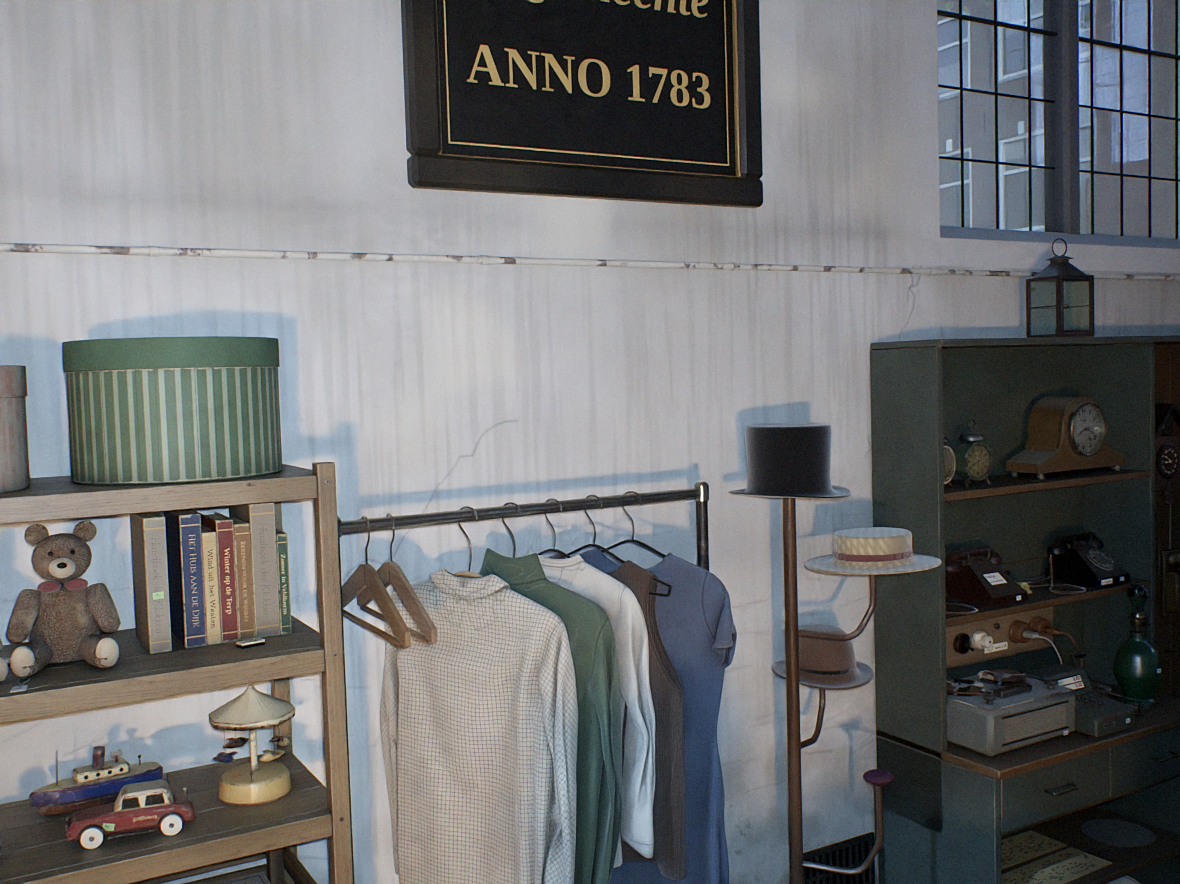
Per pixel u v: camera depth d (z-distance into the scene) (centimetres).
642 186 267.6
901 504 302.3
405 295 244.2
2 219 205.2
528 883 222.9
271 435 196.4
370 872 244.6
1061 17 372.3
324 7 233.3
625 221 271.4
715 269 285.1
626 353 272.8
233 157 225.2
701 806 243.2
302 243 232.7
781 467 256.9
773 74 292.3
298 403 233.3
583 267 266.0
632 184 266.2
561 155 259.5
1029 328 331.4
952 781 292.0
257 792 200.2
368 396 240.8
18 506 169.4
